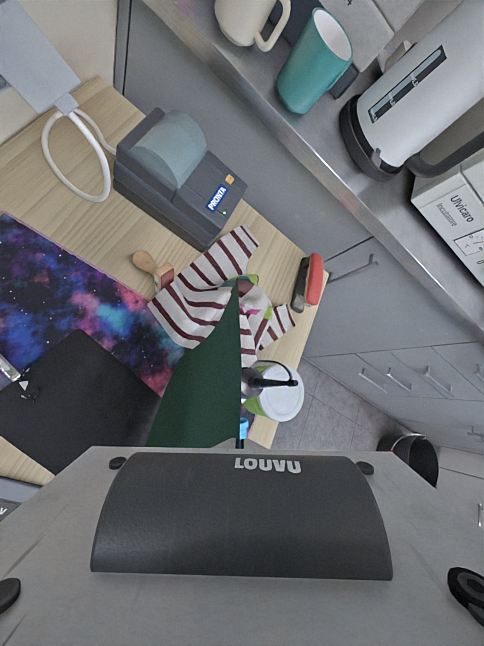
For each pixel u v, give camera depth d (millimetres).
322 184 532
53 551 58
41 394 336
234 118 491
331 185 486
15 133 391
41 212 384
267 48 385
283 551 53
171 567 53
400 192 570
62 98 264
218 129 521
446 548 59
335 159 473
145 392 404
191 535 55
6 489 304
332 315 924
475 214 530
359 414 1678
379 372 1162
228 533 55
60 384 351
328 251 678
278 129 441
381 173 507
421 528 65
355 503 58
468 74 369
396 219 540
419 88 401
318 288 551
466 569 52
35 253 370
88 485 81
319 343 1154
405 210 566
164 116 382
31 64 244
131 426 387
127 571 53
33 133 398
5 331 338
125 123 473
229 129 512
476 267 628
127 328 410
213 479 63
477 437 1347
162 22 412
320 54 351
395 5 385
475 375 813
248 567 53
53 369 347
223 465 67
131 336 411
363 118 468
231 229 543
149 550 54
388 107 435
